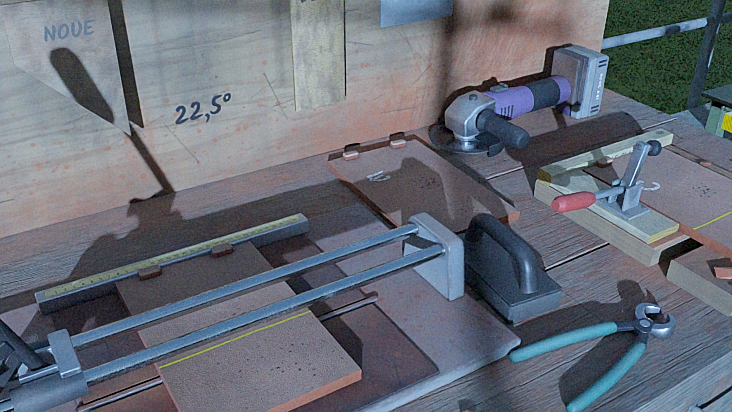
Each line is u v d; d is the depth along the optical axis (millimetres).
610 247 943
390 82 1181
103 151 964
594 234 970
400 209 996
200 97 1007
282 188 1069
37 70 831
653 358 758
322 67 1046
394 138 1227
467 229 892
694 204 961
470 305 805
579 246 944
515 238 818
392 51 1155
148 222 981
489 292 824
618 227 931
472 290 858
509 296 801
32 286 851
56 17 818
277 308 693
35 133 903
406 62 1181
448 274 795
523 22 1285
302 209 1017
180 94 989
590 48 1418
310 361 698
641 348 751
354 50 1114
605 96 1414
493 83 1313
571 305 835
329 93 1073
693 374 737
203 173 1066
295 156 1144
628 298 848
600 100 1317
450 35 1206
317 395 671
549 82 1256
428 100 1245
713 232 899
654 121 1310
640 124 1297
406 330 767
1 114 870
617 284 872
